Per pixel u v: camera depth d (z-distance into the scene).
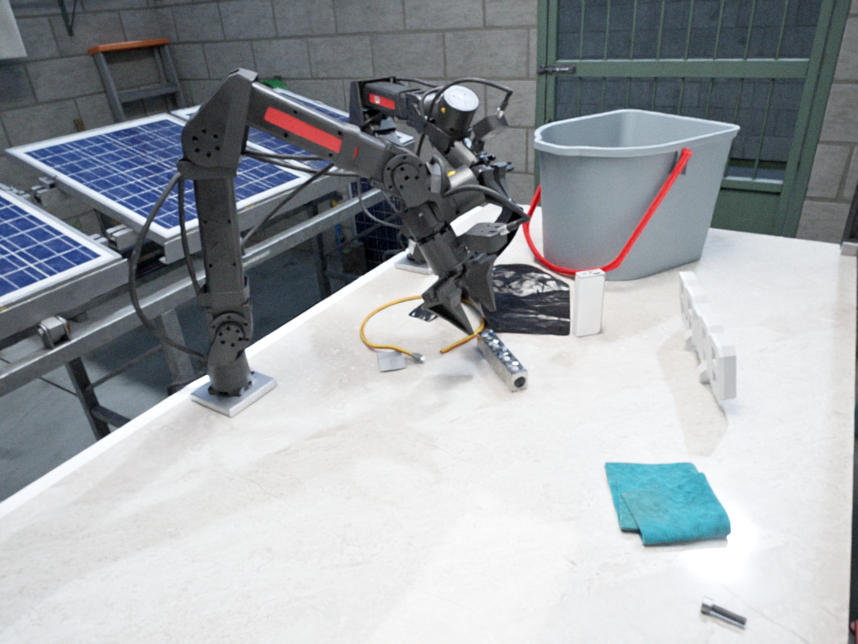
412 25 2.665
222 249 0.779
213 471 0.756
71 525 0.689
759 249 1.245
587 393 0.846
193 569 0.623
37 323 1.209
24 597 0.604
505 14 2.429
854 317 0.977
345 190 3.308
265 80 3.147
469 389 0.875
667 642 0.519
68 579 0.621
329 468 0.746
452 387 0.882
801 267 1.156
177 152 1.790
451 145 1.031
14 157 1.617
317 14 2.898
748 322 0.987
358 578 0.600
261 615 0.570
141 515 0.696
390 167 0.781
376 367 0.945
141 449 0.804
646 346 0.944
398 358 0.935
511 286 1.145
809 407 0.784
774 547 0.597
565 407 0.822
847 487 0.658
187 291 1.464
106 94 3.318
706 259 1.219
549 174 1.130
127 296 3.282
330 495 0.705
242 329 0.833
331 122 0.743
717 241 1.297
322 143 0.751
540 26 2.377
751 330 0.964
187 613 0.577
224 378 0.859
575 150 1.044
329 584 0.596
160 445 0.809
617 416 0.797
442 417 0.821
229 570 0.619
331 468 0.746
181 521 0.684
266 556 0.632
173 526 0.678
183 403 0.893
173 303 1.436
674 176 1.043
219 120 0.693
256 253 1.635
